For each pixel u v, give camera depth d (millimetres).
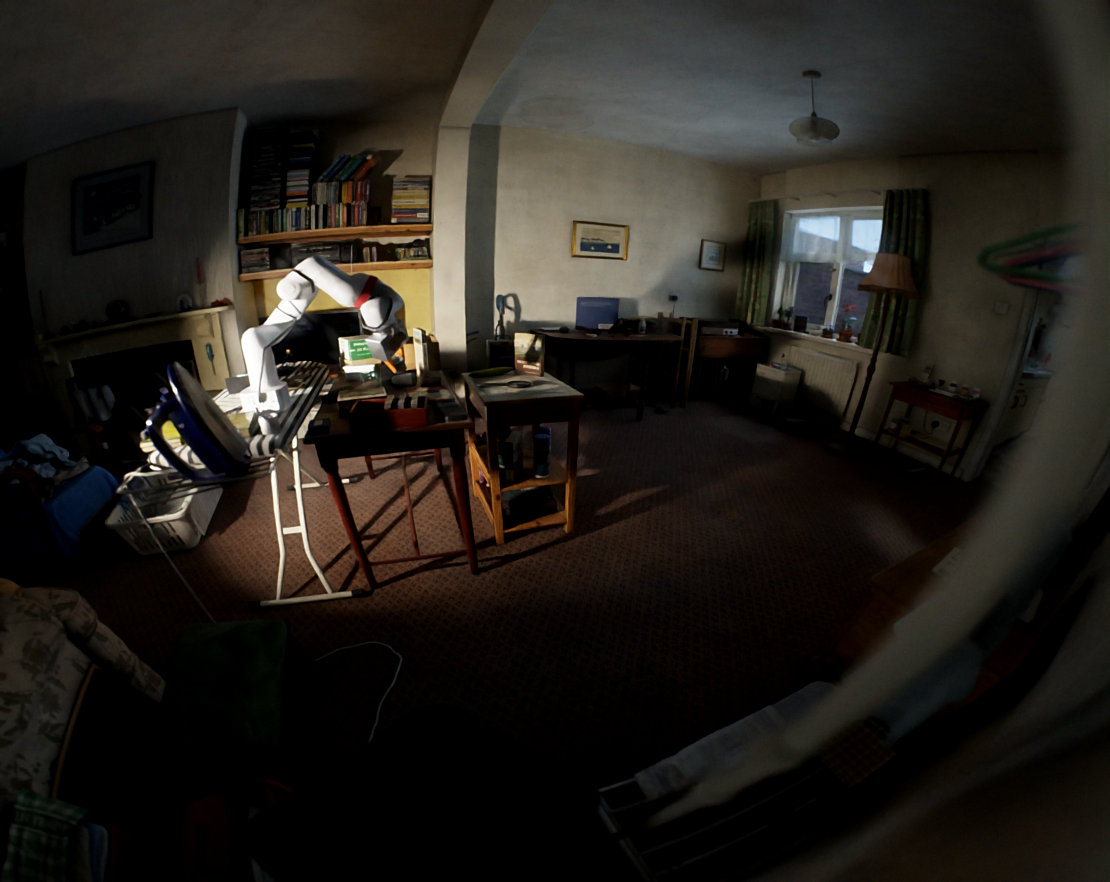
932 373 2370
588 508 1933
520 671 1036
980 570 85
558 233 2949
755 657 1077
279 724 526
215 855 222
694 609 1299
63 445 1844
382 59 1213
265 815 260
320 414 1164
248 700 539
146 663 784
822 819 523
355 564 1441
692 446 2705
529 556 1571
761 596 1349
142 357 2179
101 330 1582
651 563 1547
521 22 875
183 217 1598
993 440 2120
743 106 1774
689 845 510
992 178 1482
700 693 959
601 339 2730
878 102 1322
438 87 1632
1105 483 1000
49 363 1505
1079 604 637
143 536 1224
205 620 1028
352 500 1892
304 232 2058
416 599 1296
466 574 1445
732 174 3124
